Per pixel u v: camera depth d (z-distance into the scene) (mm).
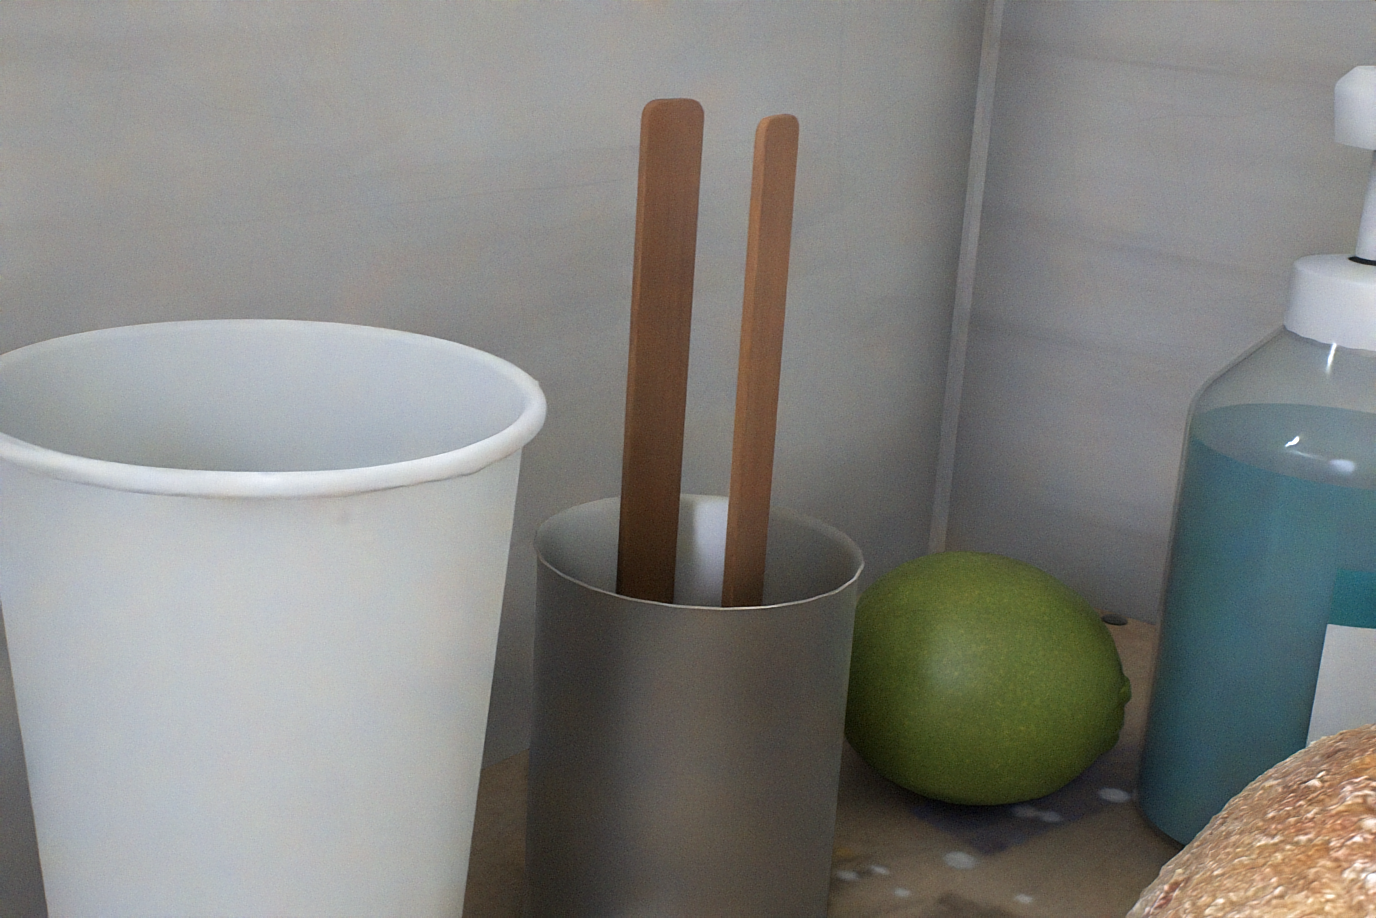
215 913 286
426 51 427
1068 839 459
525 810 457
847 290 590
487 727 500
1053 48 608
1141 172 598
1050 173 618
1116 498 627
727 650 360
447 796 301
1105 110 602
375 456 341
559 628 373
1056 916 425
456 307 454
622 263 499
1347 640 420
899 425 635
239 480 256
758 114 531
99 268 372
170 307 387
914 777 453
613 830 374
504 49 446
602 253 492
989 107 626
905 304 619
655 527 394
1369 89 410
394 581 275
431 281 445
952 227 632
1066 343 627
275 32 392
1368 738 308
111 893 289
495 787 468
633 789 370
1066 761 449
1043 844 456
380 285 432
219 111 386
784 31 532
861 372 608
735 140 526
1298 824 282
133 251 377
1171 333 603
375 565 272
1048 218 622
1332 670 422
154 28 369
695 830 371
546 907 392
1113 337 616
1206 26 576
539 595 382
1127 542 628
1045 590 452
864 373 609
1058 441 636
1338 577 416
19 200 354
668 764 366
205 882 284
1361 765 293
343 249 421
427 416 334
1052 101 612
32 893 395
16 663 289
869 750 456
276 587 266
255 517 262
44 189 358
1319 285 423
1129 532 627
